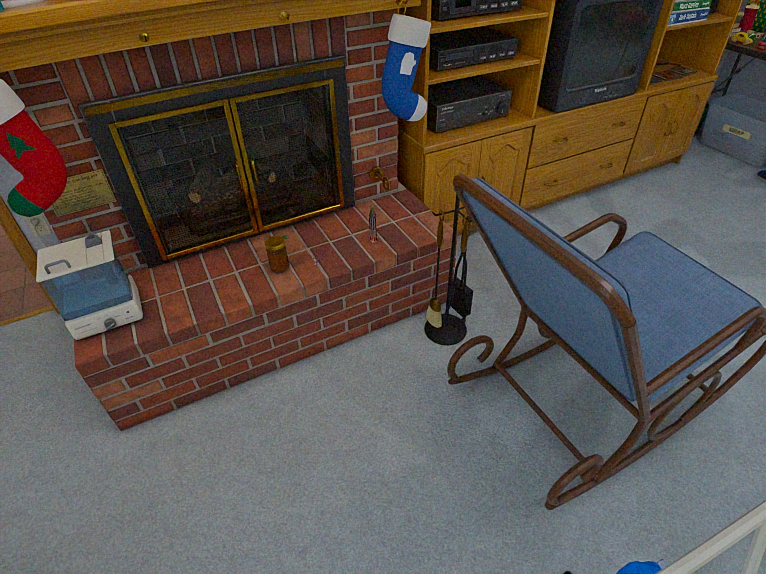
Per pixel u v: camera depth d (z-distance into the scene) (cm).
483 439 173.4
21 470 165.6
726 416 177.7
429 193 230.5
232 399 188.1
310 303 184.9
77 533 149.3
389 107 179.7
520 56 221.7
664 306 155.7
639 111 270.1
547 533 148.1
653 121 282.5
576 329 127.1
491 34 218.9
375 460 168.0
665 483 159.0
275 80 167.5
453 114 220.7
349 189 210.7
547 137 246.5
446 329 202.0
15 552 144.6
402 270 198.9
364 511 154.6
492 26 238.9
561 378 193.1
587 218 279.0
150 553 145.0
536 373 195.3
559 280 104.4
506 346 188.3
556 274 102.8
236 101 163.3
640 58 245.4
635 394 123.1
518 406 183.6
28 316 224.4
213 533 149.6
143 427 178.9
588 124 255.8
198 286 178.7
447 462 167.0
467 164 232.3
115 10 119.2
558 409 182.2
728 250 254.5
